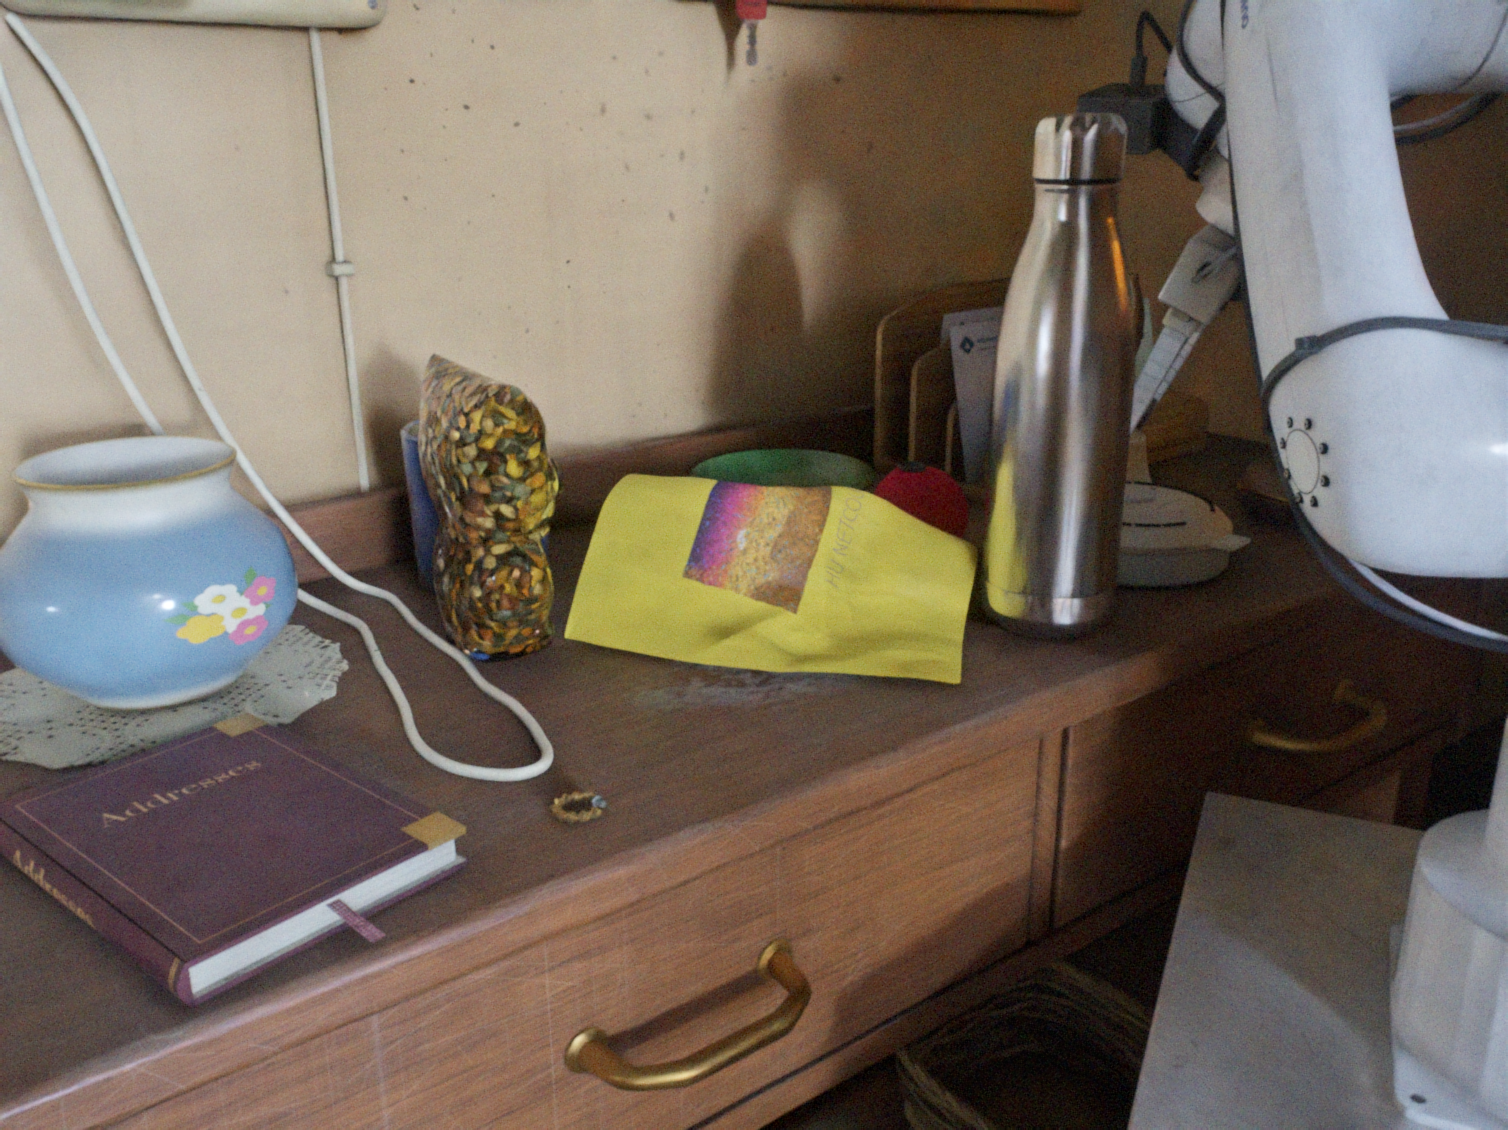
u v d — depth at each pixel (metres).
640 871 0.500
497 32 0.816
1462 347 0.430
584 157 0.873
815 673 0.655
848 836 0.599
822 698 0.627
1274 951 0.599
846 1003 0.629
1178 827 0.774
